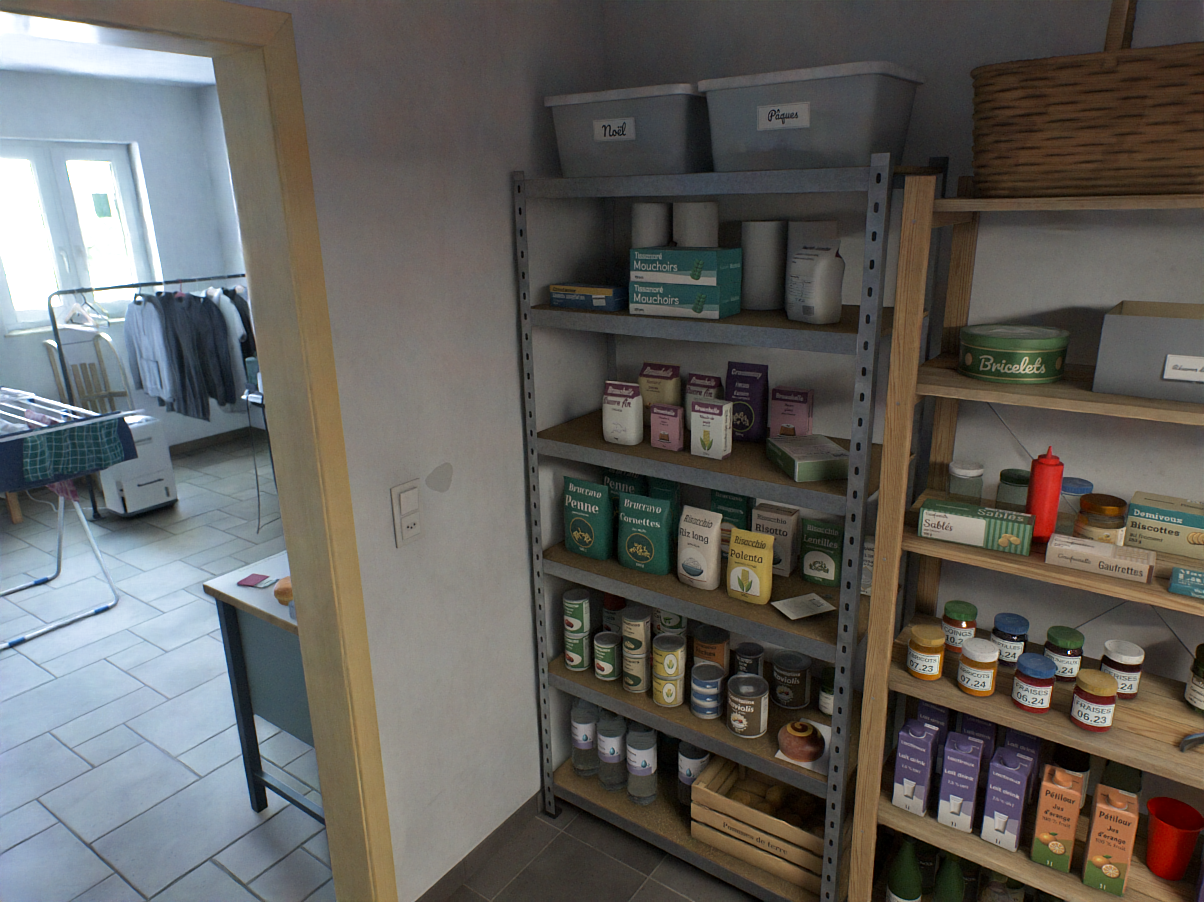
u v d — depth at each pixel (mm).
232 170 1578
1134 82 1276
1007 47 1669
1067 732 1570
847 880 2072
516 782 2393
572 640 2303
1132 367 1414
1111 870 1618
